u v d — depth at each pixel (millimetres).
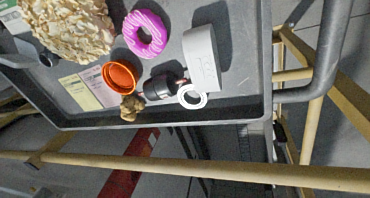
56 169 1039
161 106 486
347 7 205
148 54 348
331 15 216
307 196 829
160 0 308
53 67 510
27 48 484
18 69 548
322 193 1808
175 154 1452
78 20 280
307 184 294
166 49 367
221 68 360
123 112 464
